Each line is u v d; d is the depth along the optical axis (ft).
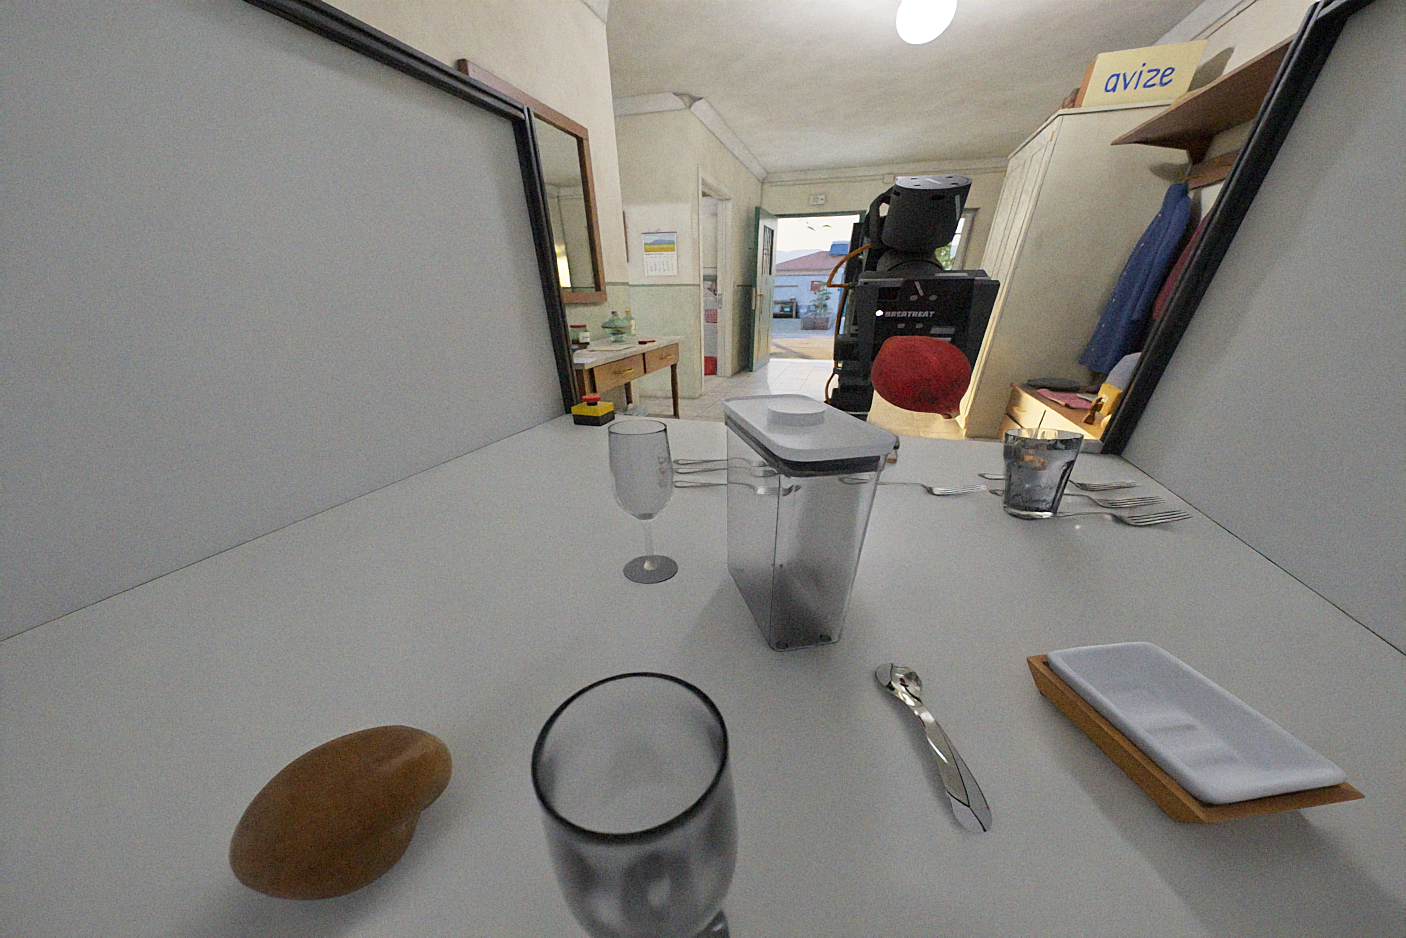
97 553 1.531
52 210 1.341
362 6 3.702
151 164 1.503
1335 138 1.762
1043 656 1.160
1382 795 0.933
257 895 0.792
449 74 2.323
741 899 0.782
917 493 2.315
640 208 11.118
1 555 1.355
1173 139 6.561
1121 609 1.474
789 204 16.937
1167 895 0.782
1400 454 1.378
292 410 1.992
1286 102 1.954
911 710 1.128
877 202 1.488
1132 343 7.372
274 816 0.737
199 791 0.958
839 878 0.808
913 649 1.318
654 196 10.904
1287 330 1.824
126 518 1.580
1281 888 0.790
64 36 1.312
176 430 1.661
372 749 0.857
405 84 2.213
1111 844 0.854
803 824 0.890
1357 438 1.503
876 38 7.606
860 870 0.819
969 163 14.945
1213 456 2.086
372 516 2.123
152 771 0.999
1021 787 0.953
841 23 7.166
